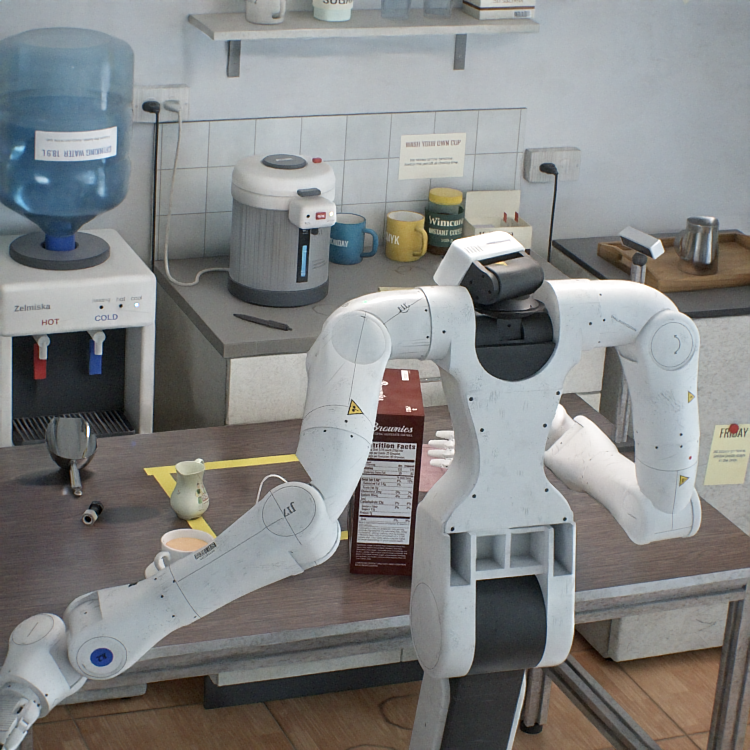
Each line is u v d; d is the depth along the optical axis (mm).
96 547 3543
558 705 4641
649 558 3631
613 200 4924
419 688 4675
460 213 4674
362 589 3466
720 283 4603
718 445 4616
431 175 4719
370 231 4581
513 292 3005
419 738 3304
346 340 2908
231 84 4483
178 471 3621
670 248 4811
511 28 4475
